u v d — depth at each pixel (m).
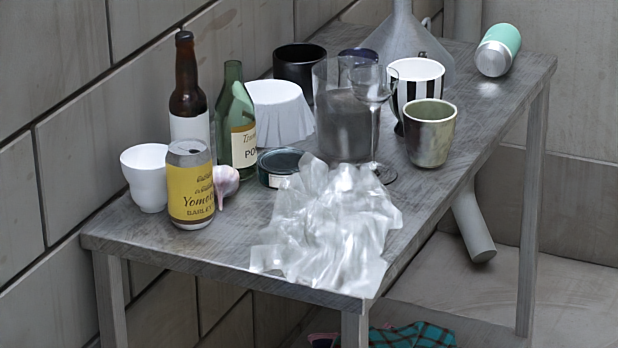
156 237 2.040
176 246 2.016
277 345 2.829
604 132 3.343
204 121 2.158
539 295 3.374
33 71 1.889
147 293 2.295
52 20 1.908
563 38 3.286
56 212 2.004
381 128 2.350
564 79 3.329
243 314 2.651
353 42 2.681
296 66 2.368
